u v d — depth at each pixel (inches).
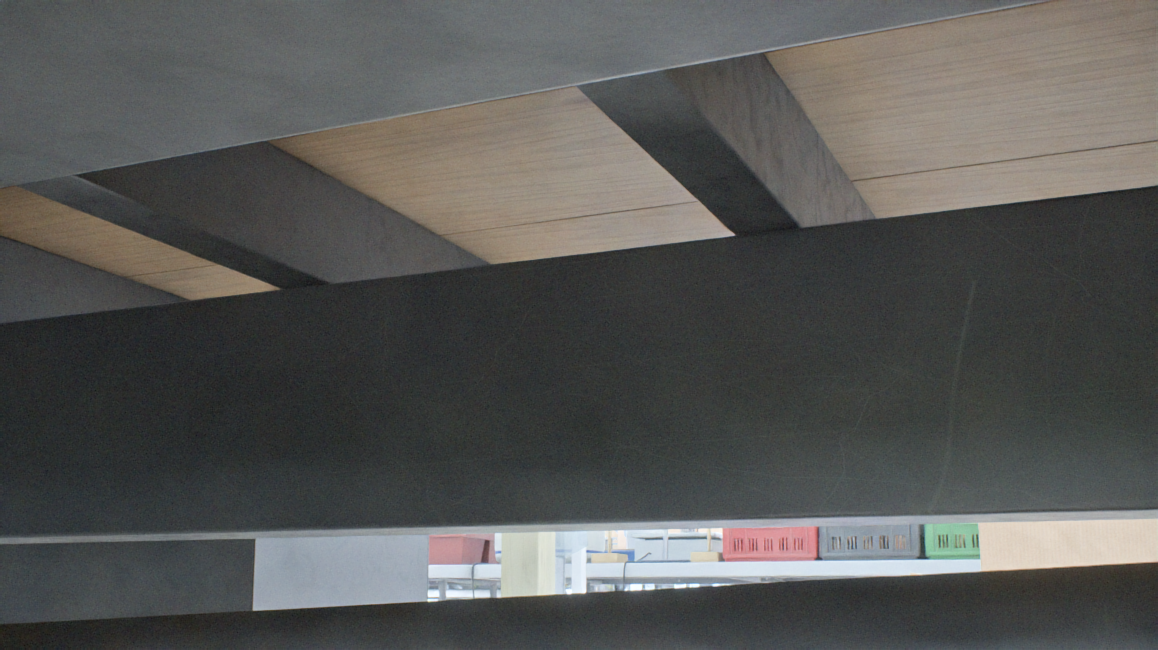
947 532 156.72
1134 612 17.87
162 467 46.24
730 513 37.18
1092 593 18.36
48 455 48.64
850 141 41.30
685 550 177.15
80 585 66.80
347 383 43.40
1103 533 105.27
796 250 37.46
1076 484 33.40
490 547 192.47
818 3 6.13
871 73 36.18
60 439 48.50
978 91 37.33
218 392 45.65
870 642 19.22
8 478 49.34
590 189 46.13
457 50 6.67
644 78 27.42
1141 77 36.27
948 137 40.88
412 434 42.04
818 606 19.95
